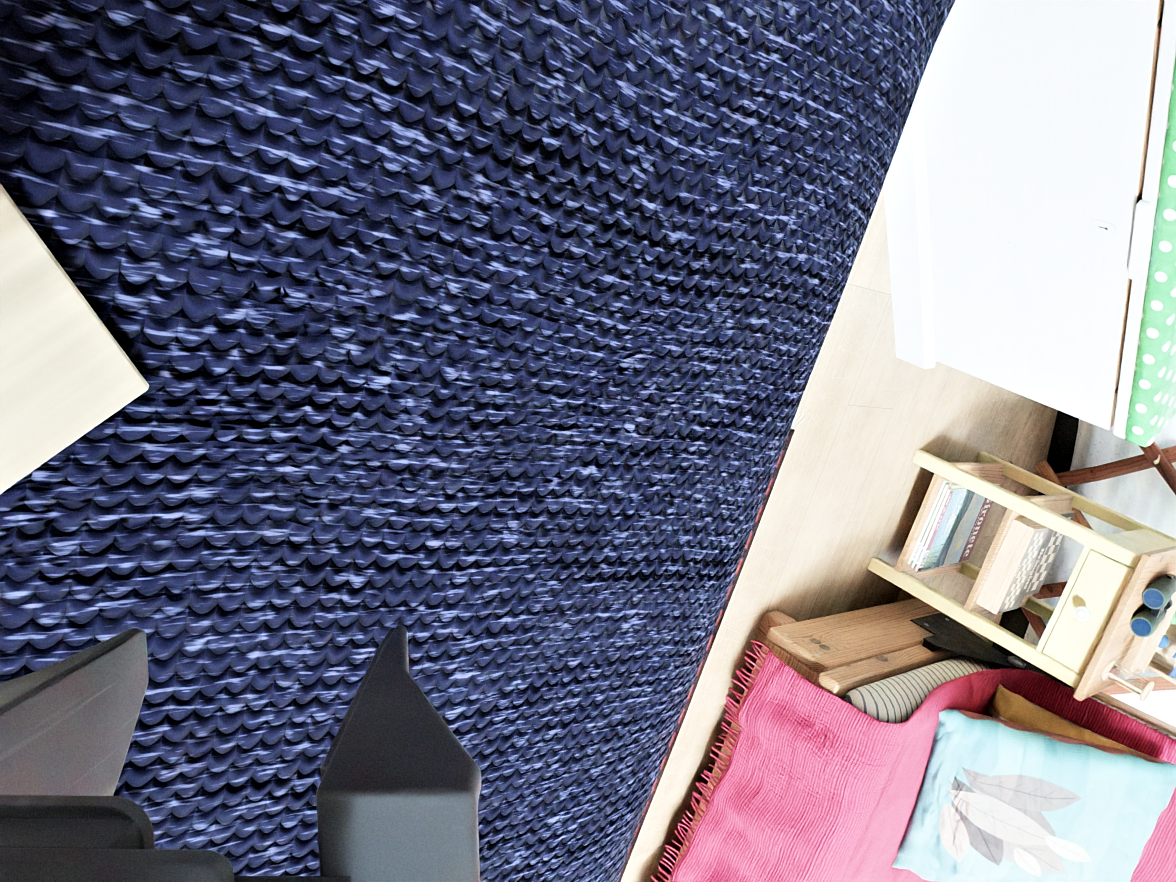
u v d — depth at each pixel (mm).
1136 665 2174
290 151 374
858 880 2044
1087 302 1632
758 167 554
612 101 467
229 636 442
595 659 636
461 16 399
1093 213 1518
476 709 577
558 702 628
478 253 451
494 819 632
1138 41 1301
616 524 595
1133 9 1279
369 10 373
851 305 1872
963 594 2873
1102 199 1491
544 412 518
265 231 380
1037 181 1559
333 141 384
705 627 721
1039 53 1419
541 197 462
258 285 387
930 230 1795
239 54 348
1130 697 2908
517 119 436
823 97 568
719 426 625
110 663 192
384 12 377
